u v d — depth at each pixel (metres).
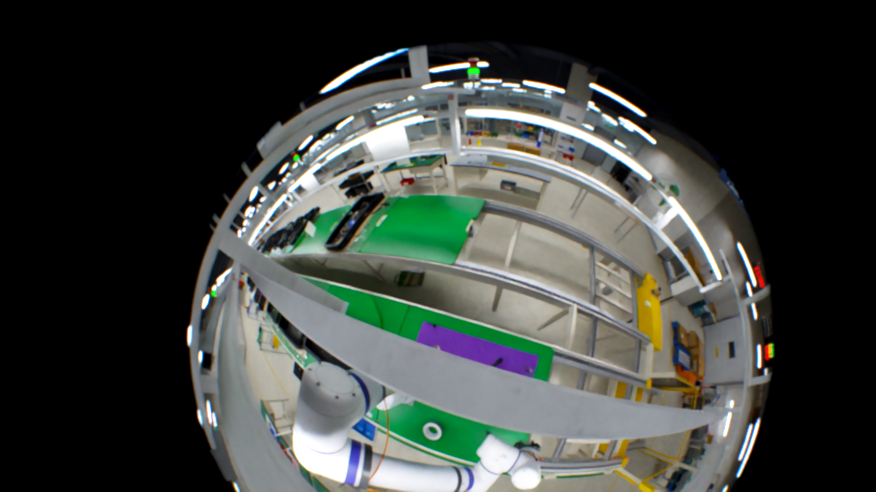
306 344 0.923
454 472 0.388
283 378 1.659
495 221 2.185
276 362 1.708
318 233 1.315
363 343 0.064
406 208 1.288
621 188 2.973
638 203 2.549
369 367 0.062
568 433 0.057
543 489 1.490
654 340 1.060
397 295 1.949
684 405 1.347
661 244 2.041
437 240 1.189
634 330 1.109
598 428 0.057
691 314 2.038
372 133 0.276
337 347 0.063
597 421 0.058
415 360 0.063
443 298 1.940
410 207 1.289
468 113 0.258
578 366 1.054
